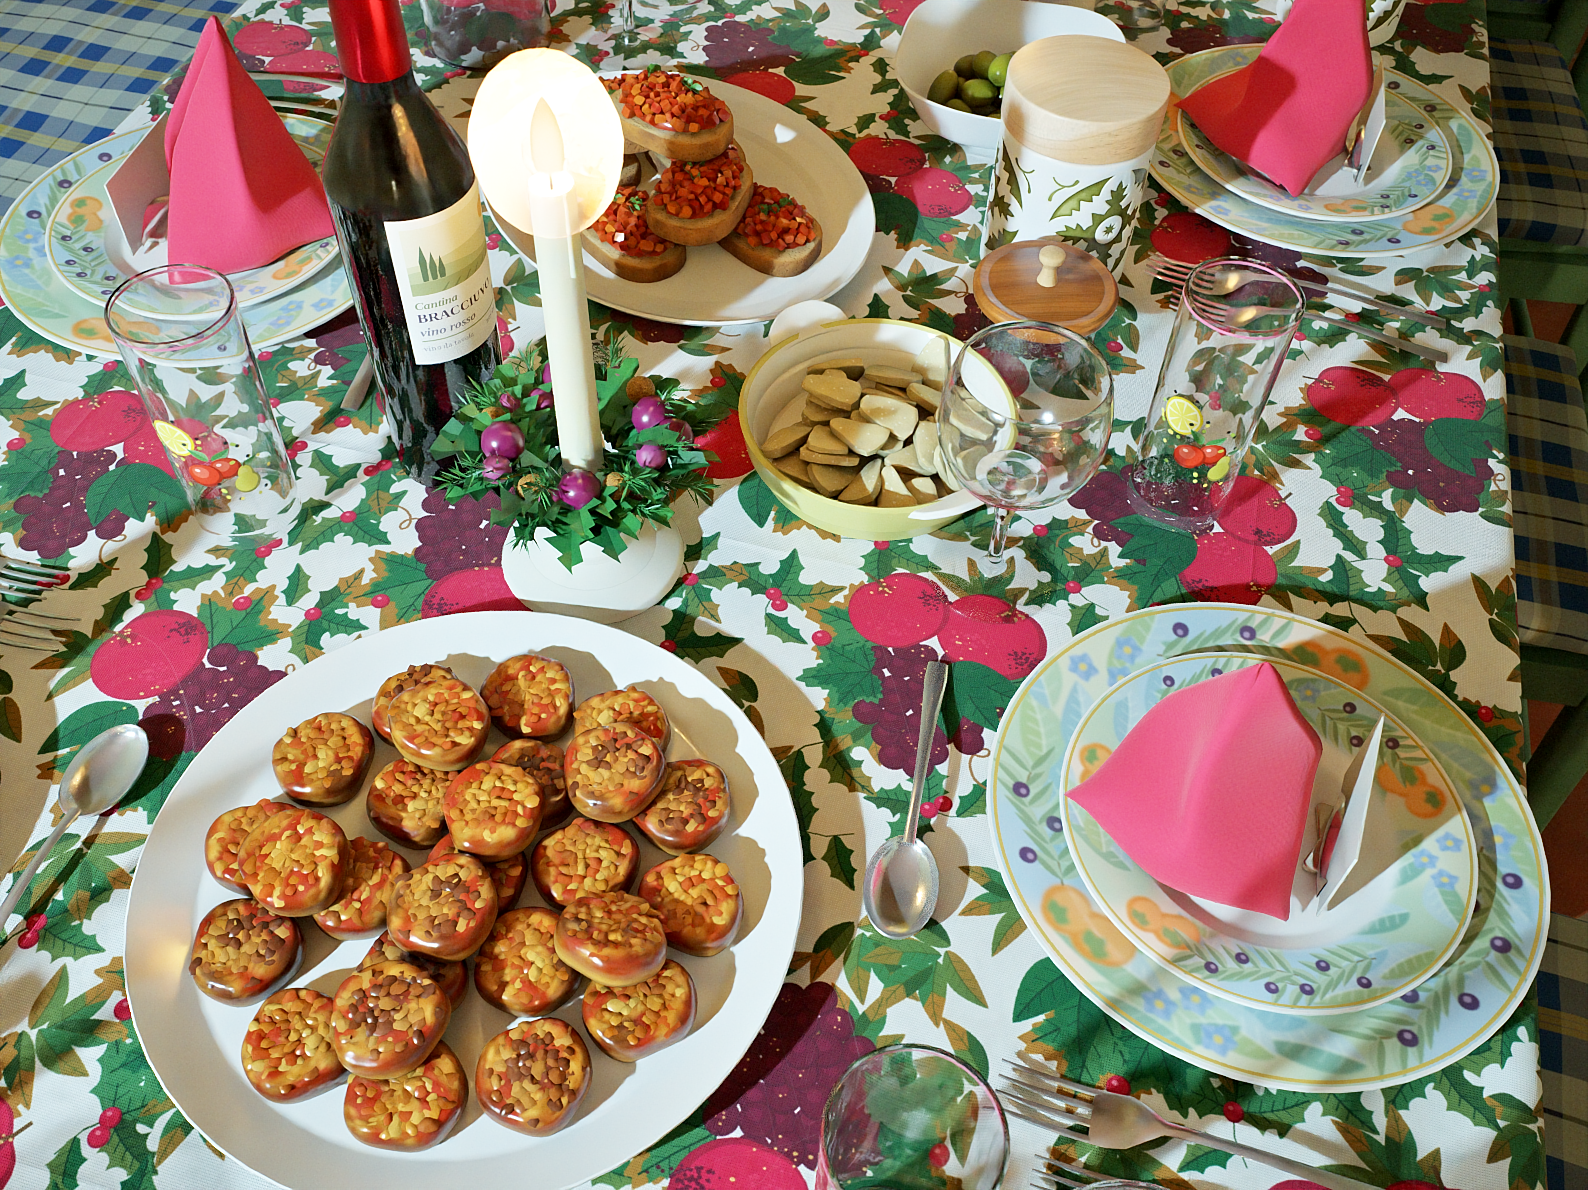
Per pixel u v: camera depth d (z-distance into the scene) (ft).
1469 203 3.394
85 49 5.226
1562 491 4.138
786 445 2.769
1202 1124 2.071
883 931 2.219
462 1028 2.102
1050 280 2.895
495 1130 2.012
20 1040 2.091
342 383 2.975
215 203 3.008
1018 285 2.907
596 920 2.099
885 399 2.792
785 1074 2.097
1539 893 2.245
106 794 2.342
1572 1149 2.949
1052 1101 2.085
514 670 2.439
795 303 3.122
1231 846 2.120
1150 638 2.547
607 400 2.523
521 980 2.093
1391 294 3.273
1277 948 2.185
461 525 2.742
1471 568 2.753
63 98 5.052
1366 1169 2.039
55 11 5.376
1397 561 2.764
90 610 2.585
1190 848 2.113
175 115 2.994
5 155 4.882
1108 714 2.422
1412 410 3.032
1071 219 3.034
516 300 3.158
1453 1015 2.122
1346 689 2.465
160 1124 2.022
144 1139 2.009
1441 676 2.593
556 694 2.413
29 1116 2.023
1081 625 2.640
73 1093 2.045
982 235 3.277
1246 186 3.388
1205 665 2.491
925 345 2.934
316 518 2.741
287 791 2.297
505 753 2.343
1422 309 3.243
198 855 2.253
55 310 2.998
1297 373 3.093
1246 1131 2.067
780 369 2.914
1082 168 2.939
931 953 2.224
